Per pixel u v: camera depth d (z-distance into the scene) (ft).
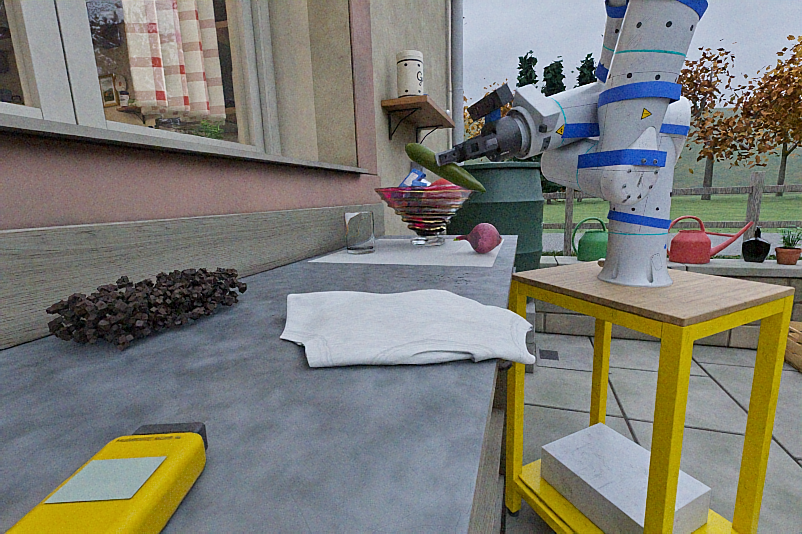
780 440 4.754
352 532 0.509
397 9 4.969
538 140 2.190
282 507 0.555
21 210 1.274
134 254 1.613
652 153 1.997
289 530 0.516
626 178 2.020
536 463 3.819
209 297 1.544
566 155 2.362
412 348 1.005
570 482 3.293
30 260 1.274
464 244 3.429
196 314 1.391
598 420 4.110
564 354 7.426
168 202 1.797
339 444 0.692
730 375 6.423
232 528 0.522
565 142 2.305
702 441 4.781
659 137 2.620
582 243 8.268
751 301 2.372
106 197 1.531
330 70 3.786
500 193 6.333
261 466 0.642
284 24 3.852
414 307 1.284
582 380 6.419
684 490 3.012
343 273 2.283
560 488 3.412
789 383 6.104
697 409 5.473
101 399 0.884
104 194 1.523
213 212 2.058
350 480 0.603
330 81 3.807
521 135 2.181
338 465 0.638
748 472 2.887
